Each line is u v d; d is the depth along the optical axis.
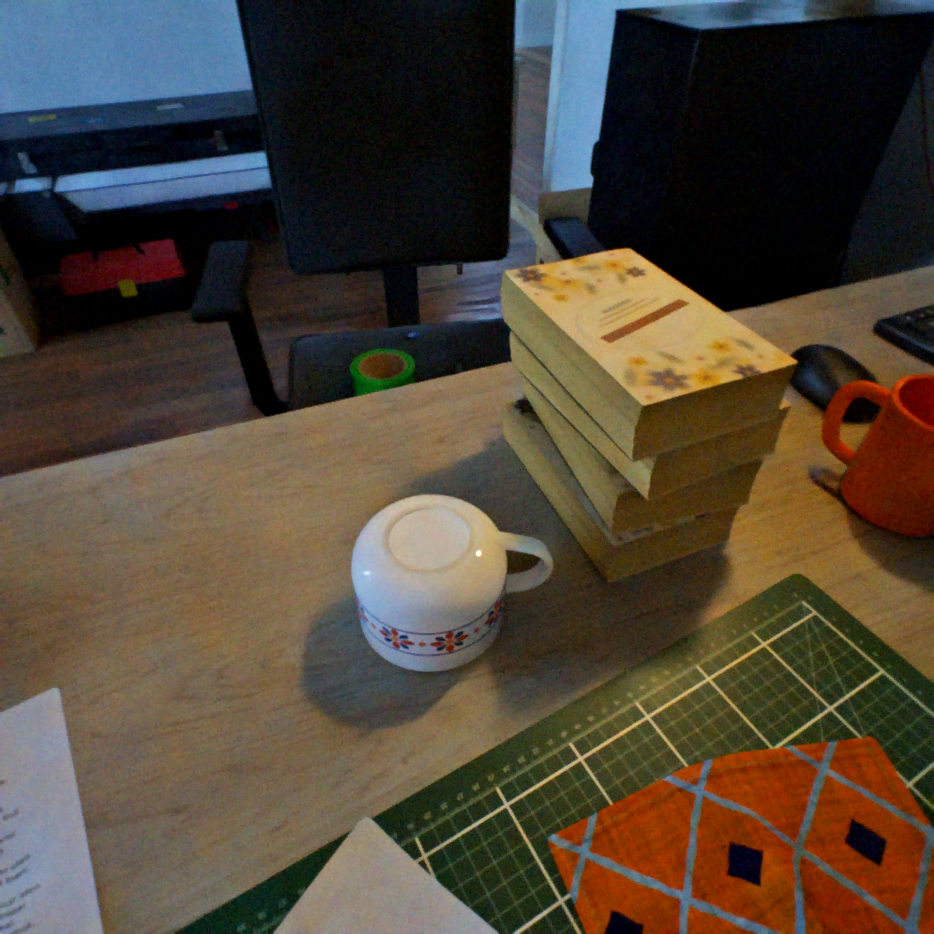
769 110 0.925
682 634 0.410
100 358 2.008
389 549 0.370
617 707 0.371
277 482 0.519
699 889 0.302
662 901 0.299
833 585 0.439
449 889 0.304
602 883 0.304
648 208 0.997
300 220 1.093
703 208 0.997
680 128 0.890
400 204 1.100
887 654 0.396
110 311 2.142
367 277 2.421
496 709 0.373
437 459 0.538
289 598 0.433
